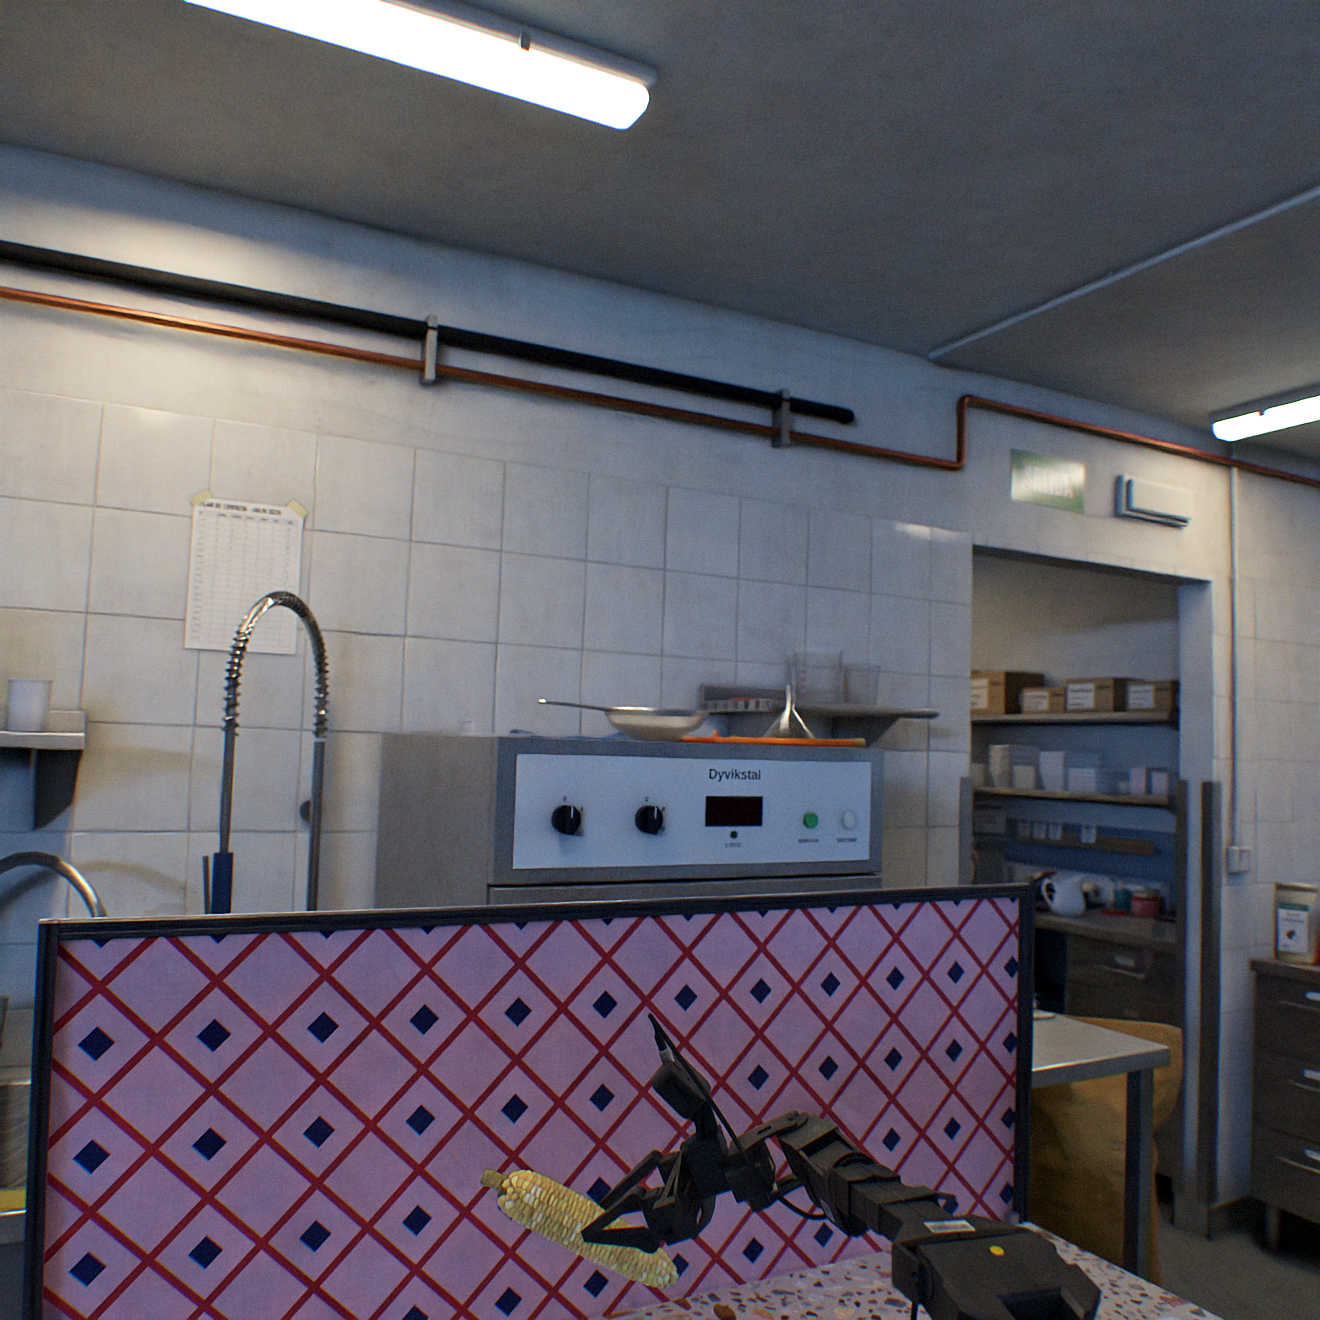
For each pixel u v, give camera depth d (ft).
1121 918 13.957
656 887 5.731
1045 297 8.575
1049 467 10.687
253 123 6.420
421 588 7.739
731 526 8.951
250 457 7.246
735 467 9.015
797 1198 5.405
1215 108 5.935
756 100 6.072
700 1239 5.146
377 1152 4.481
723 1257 5.197
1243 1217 11.518
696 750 5.905
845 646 9.419
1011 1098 6.086
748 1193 3.143
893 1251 2.342
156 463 6.974
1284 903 11.137
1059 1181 9.608
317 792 7.100
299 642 7.336
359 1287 4.415
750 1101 5.309
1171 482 11.538
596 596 8.362
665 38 5.547
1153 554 11.342
